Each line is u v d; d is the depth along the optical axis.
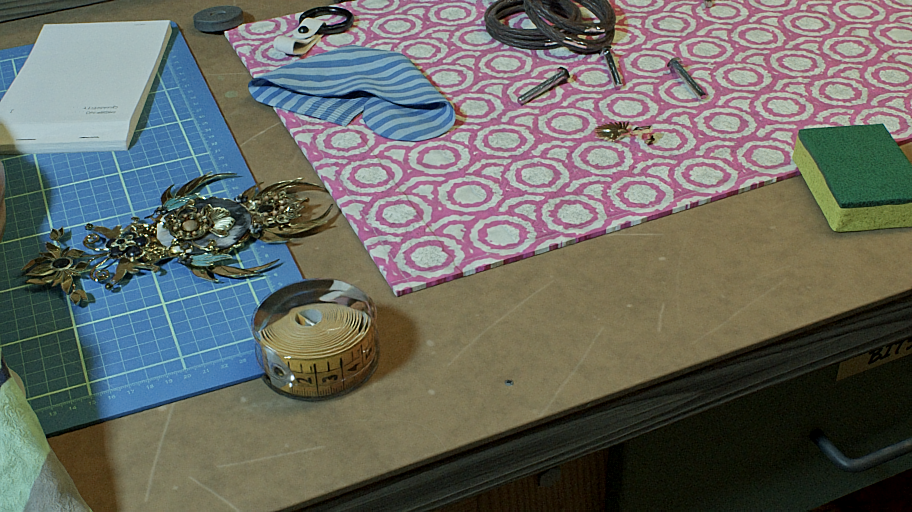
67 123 0.828
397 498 0.599
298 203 0.751
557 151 0.803
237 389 0.632
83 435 0.607
